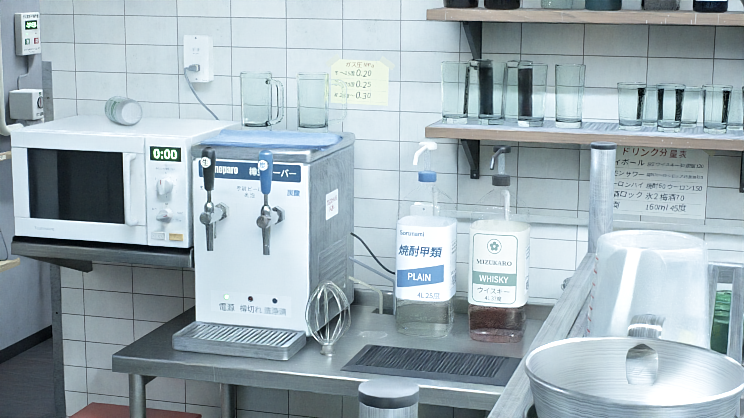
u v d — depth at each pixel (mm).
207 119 3363
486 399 2640
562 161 3119
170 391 3537
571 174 3118
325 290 2850
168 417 3447
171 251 3046
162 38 3359
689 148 2829
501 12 2893
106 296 3541
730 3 2946
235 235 2966
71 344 3600
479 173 3182
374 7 3184
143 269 3494
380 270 3301
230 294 2996
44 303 5923
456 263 3240
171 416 3454
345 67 3230
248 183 2934
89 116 3372
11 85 5553
